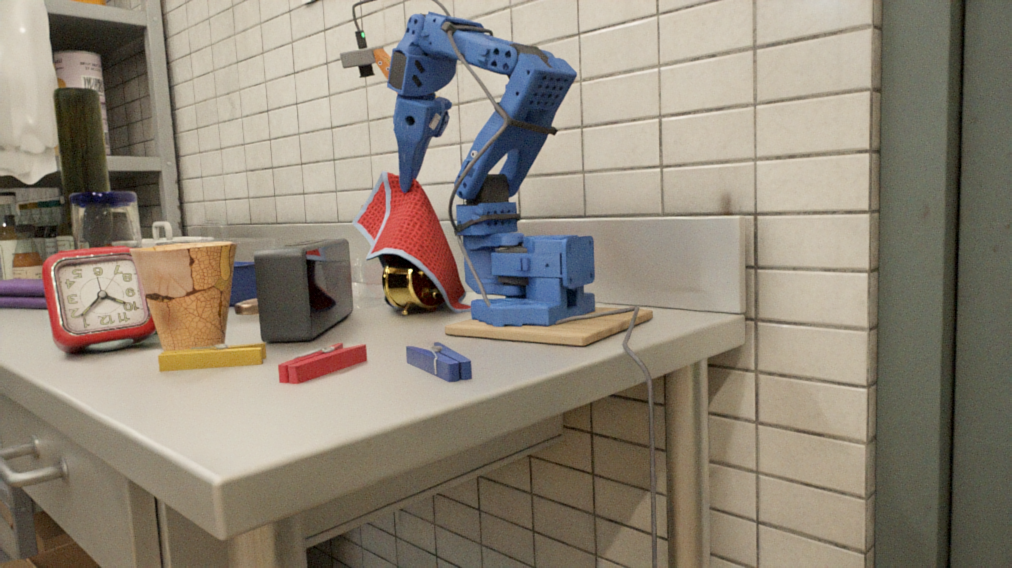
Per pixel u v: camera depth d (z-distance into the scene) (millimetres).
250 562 351
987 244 584
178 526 495
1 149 1288
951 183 585
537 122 616
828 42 604
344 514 593
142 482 373
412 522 1103
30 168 1324
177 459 338
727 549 726
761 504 694
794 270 646
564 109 807
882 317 618
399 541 1134
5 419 730
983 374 596
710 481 731
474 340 589
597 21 763
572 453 858
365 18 1043
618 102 756
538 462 899
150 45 1499
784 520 680
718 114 680
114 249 621
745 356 689
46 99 1316
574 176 808
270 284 602
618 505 818
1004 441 591
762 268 667
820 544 658
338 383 465
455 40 634
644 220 713
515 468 929
